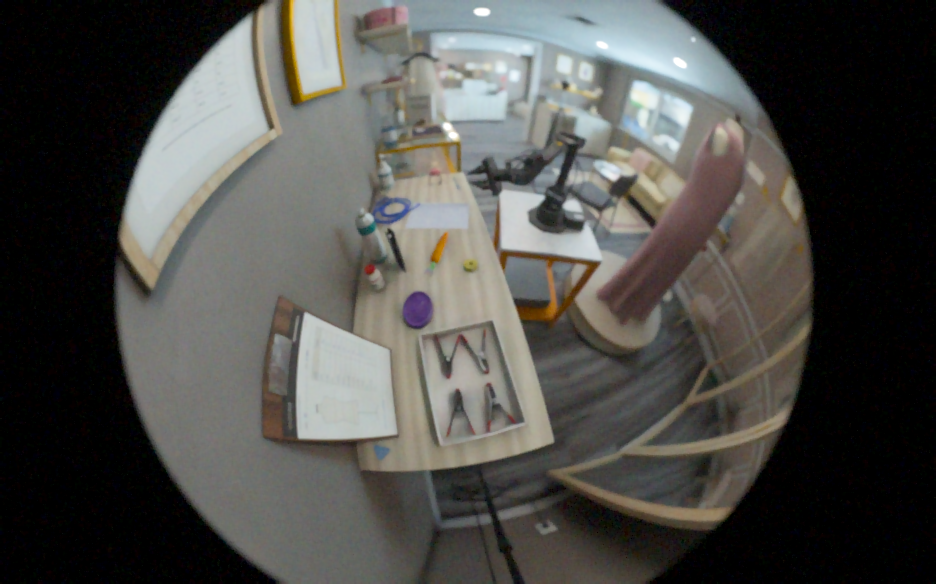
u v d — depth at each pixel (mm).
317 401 262
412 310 570
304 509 131
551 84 2532
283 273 285
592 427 1036
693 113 1013
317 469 219
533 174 618
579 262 874
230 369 136
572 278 1461
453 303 601
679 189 1777
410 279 647
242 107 101
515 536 479
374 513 293
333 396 297
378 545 211
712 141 292
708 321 977
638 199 2325
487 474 922
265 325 224
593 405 1120
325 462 249
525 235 911
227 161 119
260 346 204
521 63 4330
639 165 2331
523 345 531
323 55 241
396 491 469
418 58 1468
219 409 96
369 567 123
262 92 122
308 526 109
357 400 345
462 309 591
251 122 135
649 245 888
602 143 3225
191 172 62
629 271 1070
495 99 4140
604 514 407
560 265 1775
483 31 1695
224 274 150
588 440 989
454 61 4198
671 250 752
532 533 470
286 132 245
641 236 2085
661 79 1142
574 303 1384
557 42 1765
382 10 303
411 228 780
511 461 964
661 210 1945
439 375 486
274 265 261
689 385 1052
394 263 684
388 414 405
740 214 613
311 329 311
